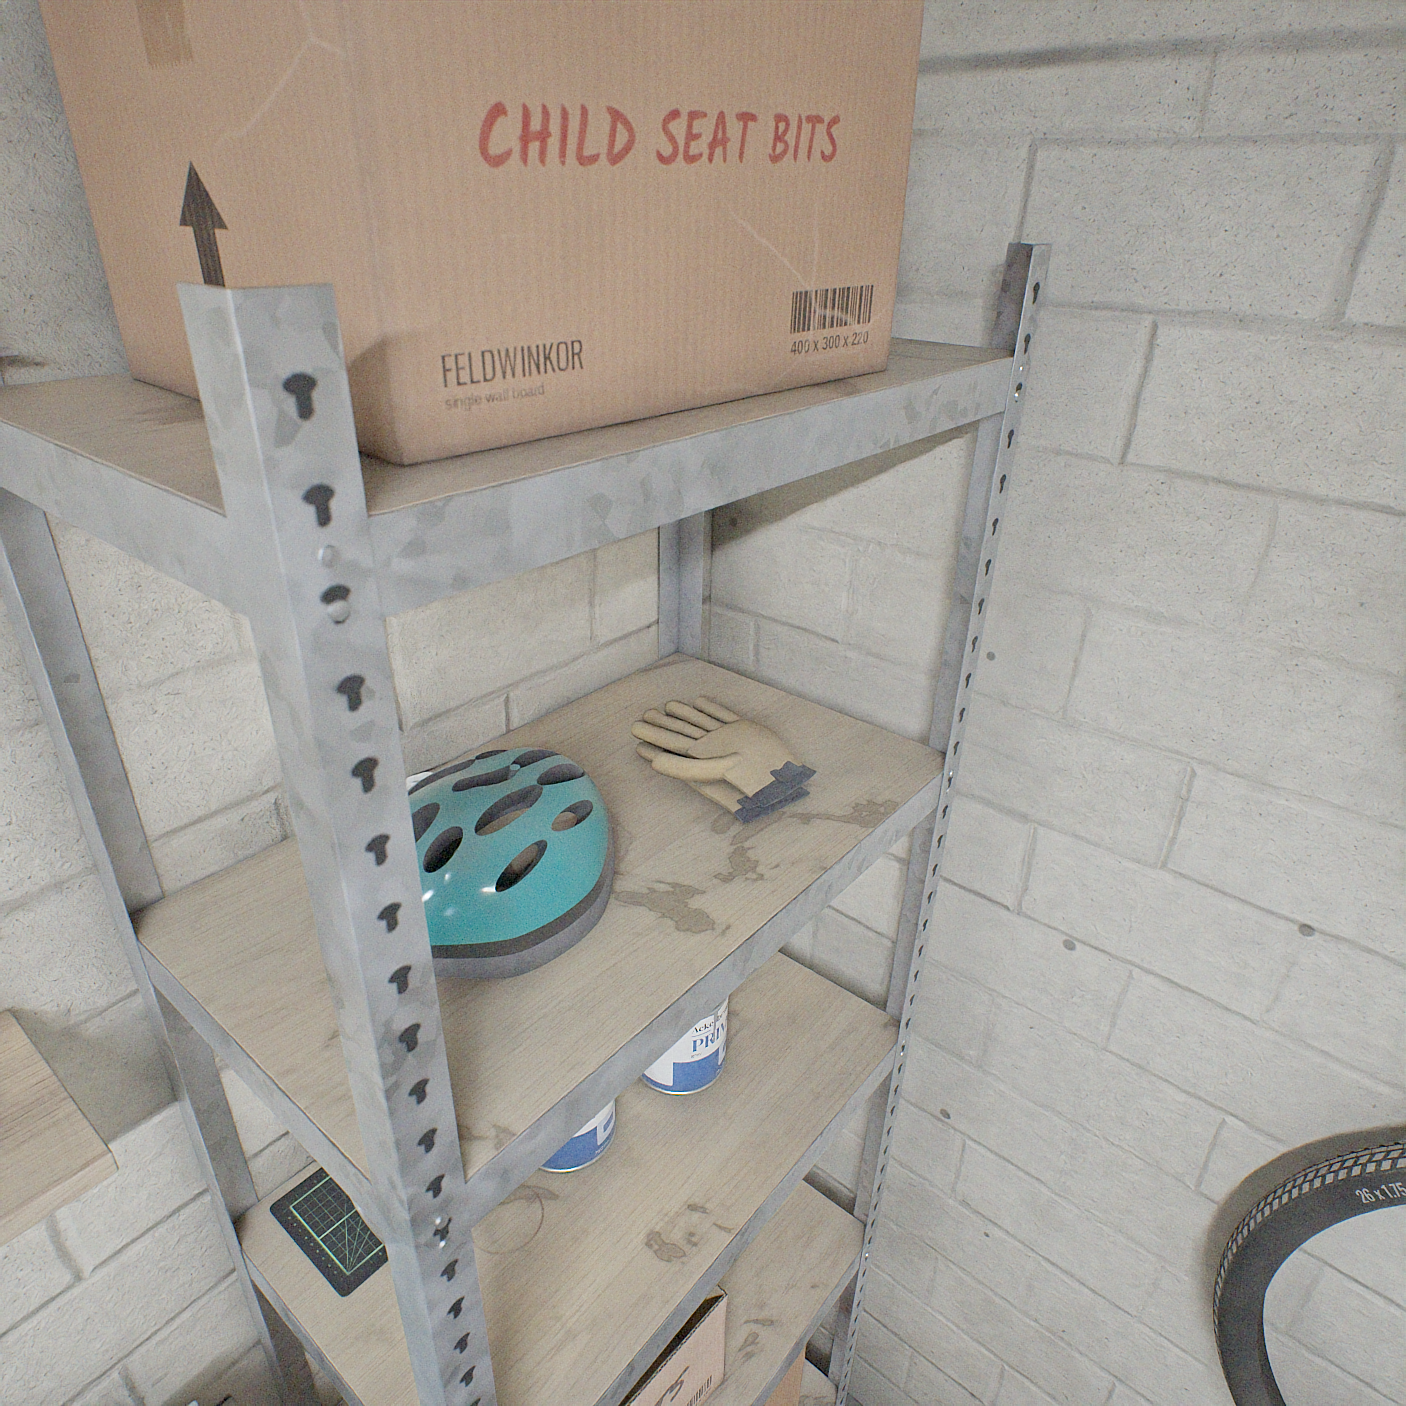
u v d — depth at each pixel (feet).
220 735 2.449
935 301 2.878
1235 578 2.612
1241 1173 3.251
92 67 1.575
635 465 1.505
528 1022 2.113
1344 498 2.386
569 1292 2.813
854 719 3.373
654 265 1.584
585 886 2.320
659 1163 3.193
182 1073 2.673
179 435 1.515
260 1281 2.881
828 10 1.693
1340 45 2.098
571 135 1.384
